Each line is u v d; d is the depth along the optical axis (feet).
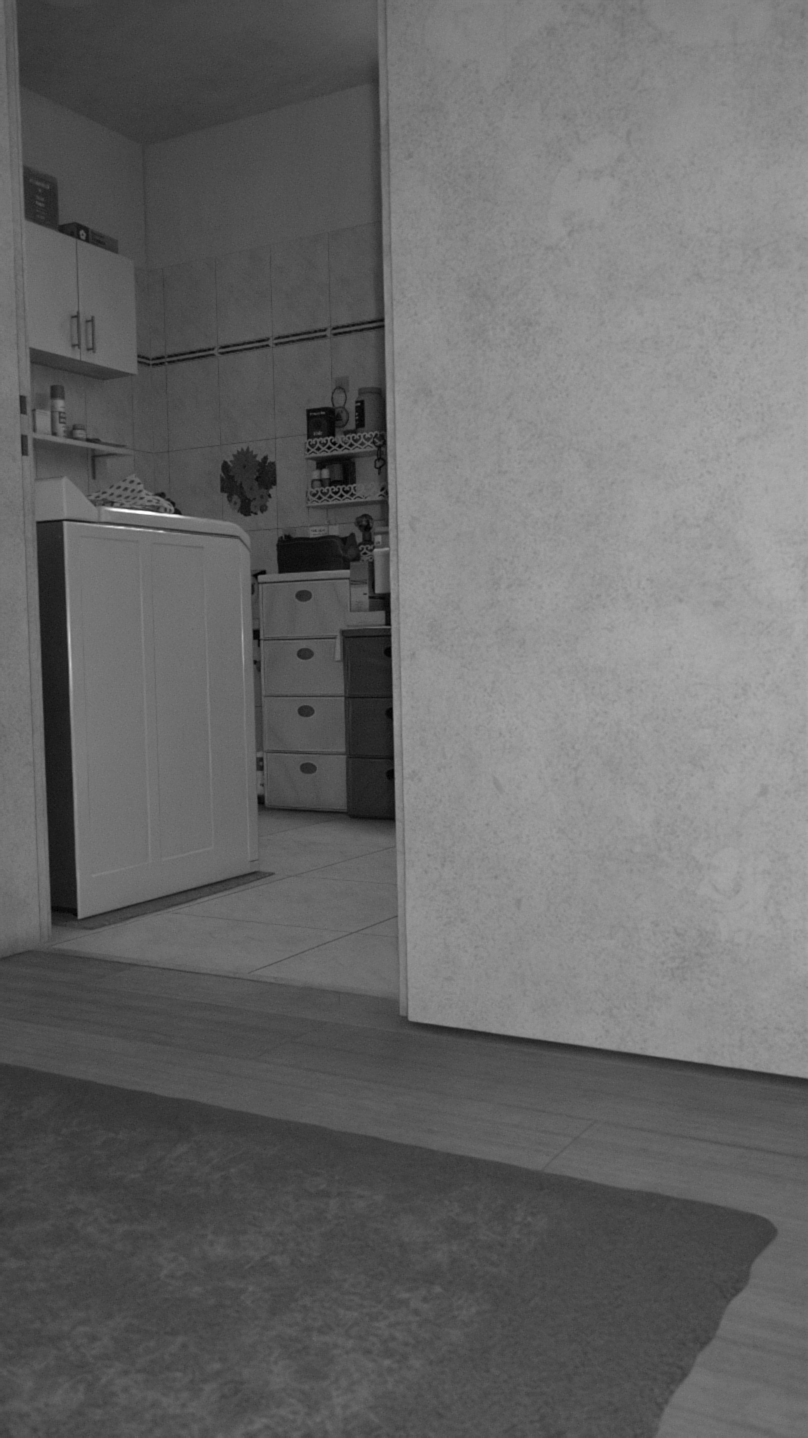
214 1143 4.522
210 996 6.523
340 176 14.722
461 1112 4.820
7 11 7.476
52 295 14.009
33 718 7.705
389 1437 2.814
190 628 9.320
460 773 5.691
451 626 5.669
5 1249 3.747
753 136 4.895
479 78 5.443
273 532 15.457
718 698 5.095
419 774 5.796
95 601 8.467
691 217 5.032
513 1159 4.368
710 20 4.949
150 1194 4.106
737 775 5.076
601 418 5.266
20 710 7.550
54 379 14.795
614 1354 3.134
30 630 7.678
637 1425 2.840
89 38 13.278
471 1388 2.994
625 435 5.219
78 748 8.332
